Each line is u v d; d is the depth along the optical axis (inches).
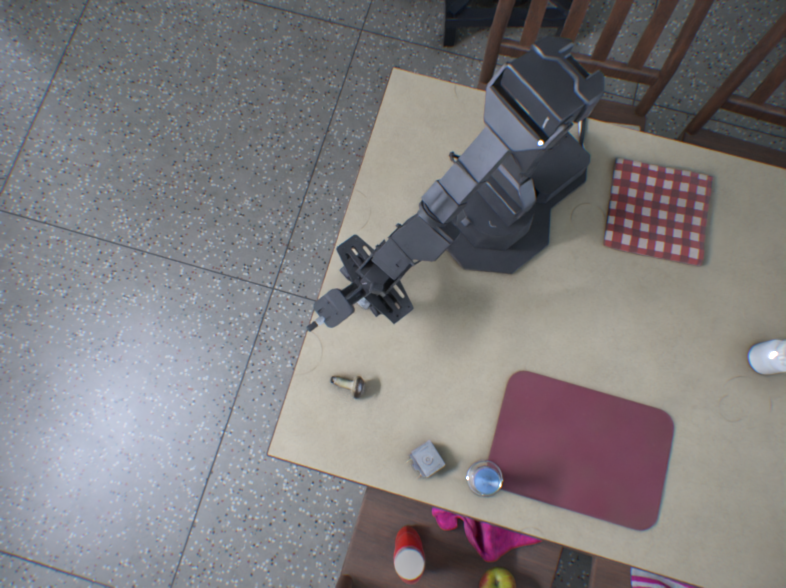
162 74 80.80
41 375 72.48
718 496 41.01
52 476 70.03
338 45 81.56
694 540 40.43
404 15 82.47
